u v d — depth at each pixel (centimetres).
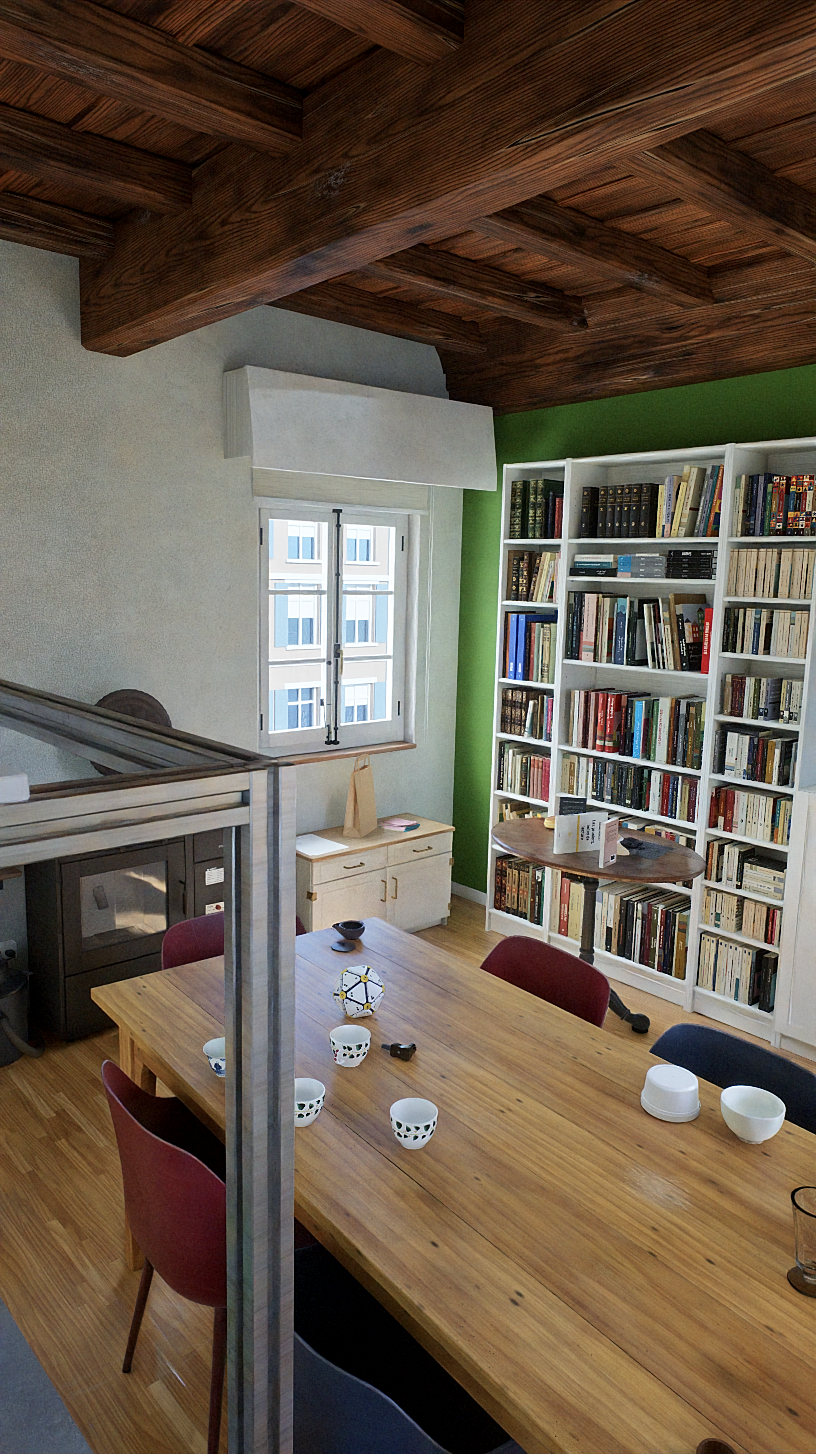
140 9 210.9
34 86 246.2
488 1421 158.3
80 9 206.1
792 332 364.5
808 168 283.8
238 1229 75.3
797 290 356.0
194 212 293.1
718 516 385.3
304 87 243.5
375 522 490.4
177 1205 179.3
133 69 215.4
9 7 196.8
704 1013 406.1
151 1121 217.2
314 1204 164.1
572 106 178.5
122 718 88.4
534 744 496.4
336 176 236.6
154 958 384.2
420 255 355.6
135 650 404.3
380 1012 236.2
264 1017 71.0
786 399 381.8
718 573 380.3
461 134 201.7
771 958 380.6
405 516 504.9
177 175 289.3
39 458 367.0
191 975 254.9
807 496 353.2
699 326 390.0
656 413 426.3
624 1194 168.8
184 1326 233.4
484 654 518.7
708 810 395.6
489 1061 213.8
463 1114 192.6
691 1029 226.4
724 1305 143.6
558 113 181.2
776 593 369.2
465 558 522.8
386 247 244.7
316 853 441.5
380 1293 158.8
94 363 376.1
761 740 376.1
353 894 453.7
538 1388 128.1
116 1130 196.0
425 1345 149.9
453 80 202.2
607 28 171.0
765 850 405.1
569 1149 181.7
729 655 380.7
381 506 479.6
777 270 356.1
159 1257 187.7
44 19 201.6
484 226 302.6
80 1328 232.0
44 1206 275.6
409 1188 169.0
